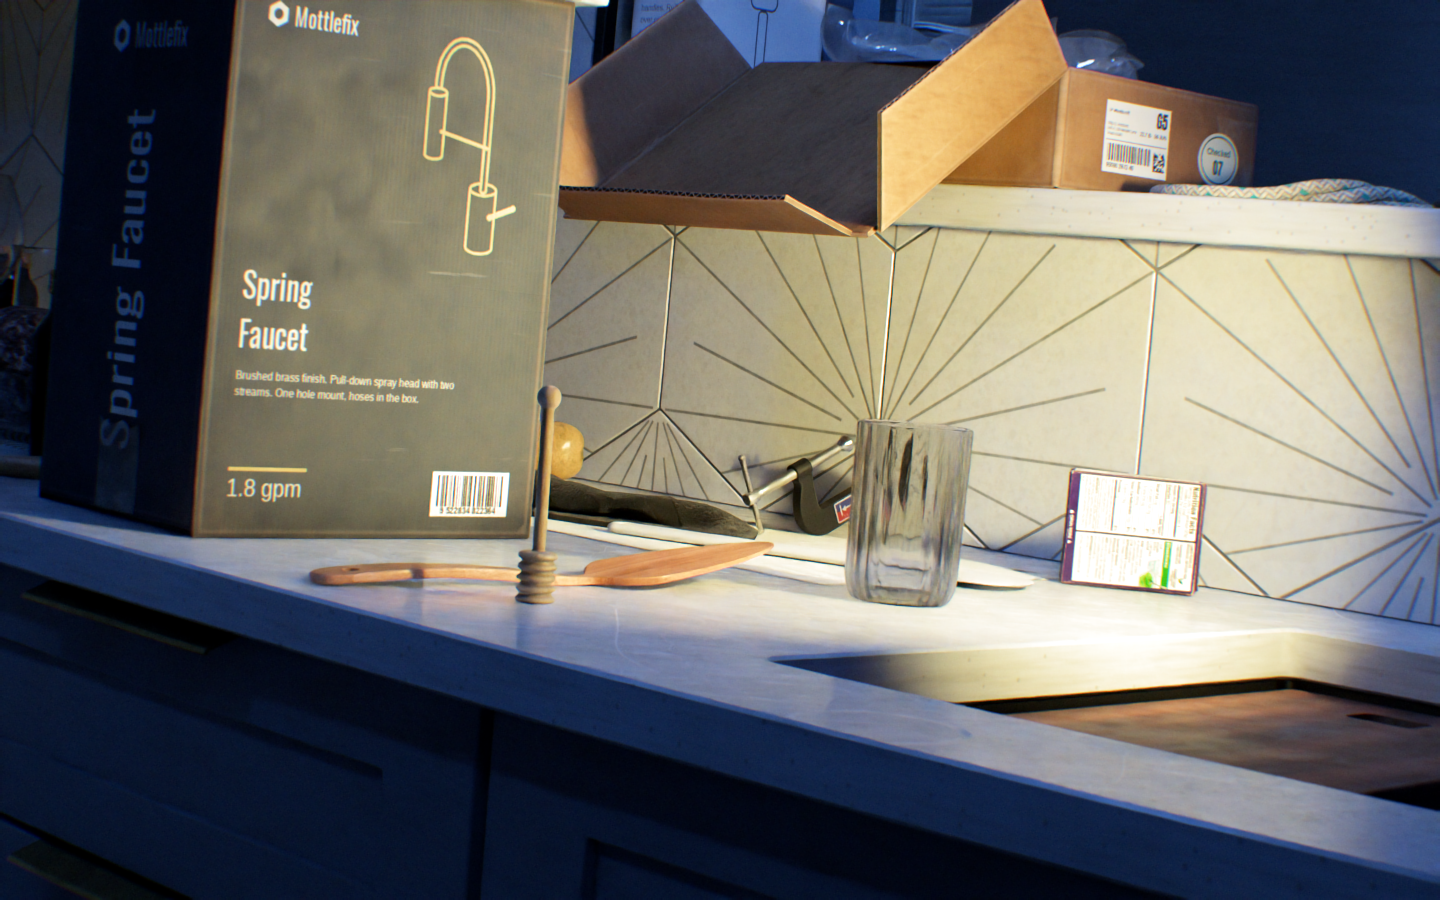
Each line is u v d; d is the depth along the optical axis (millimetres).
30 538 1468
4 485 1661
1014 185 1792
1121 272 1758
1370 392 1612
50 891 1498
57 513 1526
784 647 1236
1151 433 1735
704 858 1098
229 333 1467
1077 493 1639
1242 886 867
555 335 2183
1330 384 1634
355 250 1520
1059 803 926
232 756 1371
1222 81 3279
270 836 1343
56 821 1494
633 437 2108
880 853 1025
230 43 1451
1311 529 1641
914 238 1897
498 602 1308
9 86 2896
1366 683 1464
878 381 1916
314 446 1514
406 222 1543
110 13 1556
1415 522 1585
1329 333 1636
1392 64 3096
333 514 1528
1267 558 1665
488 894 1201
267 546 1459
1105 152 1798
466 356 1583
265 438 1490
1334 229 1594
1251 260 1681
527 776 1183
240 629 1307
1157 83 3354
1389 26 3100
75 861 1462
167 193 1494
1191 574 1629
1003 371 1830
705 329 2051
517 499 1622
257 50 1462
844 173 1732
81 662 1476
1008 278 1830
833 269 1953
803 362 1973
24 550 1473
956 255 1865
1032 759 980
